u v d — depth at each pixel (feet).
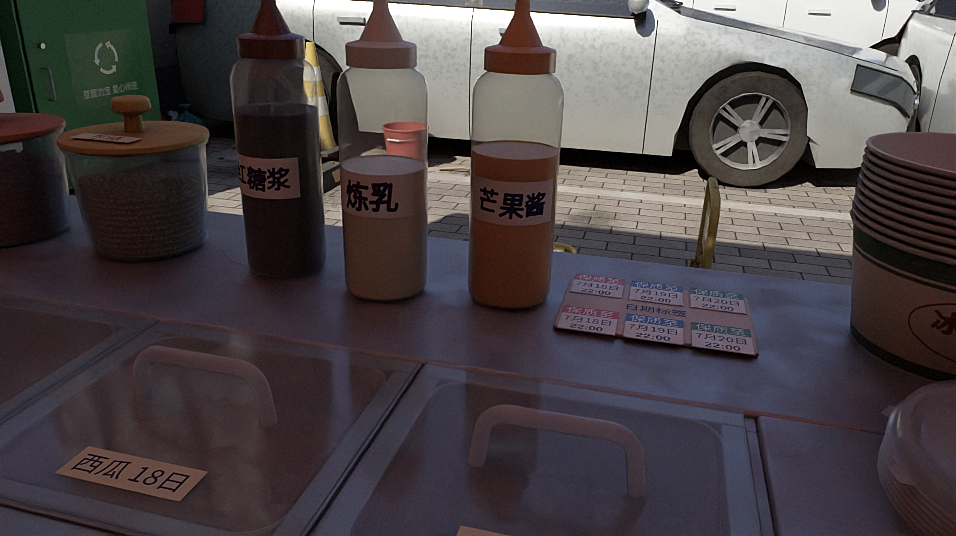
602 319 1.498
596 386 1.274
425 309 1.548
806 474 1.057
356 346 1.385
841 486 1.033
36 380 1.478
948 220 1.184
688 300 1.607
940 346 1.276
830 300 1.653
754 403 1.234
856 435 1.153
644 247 10.190
